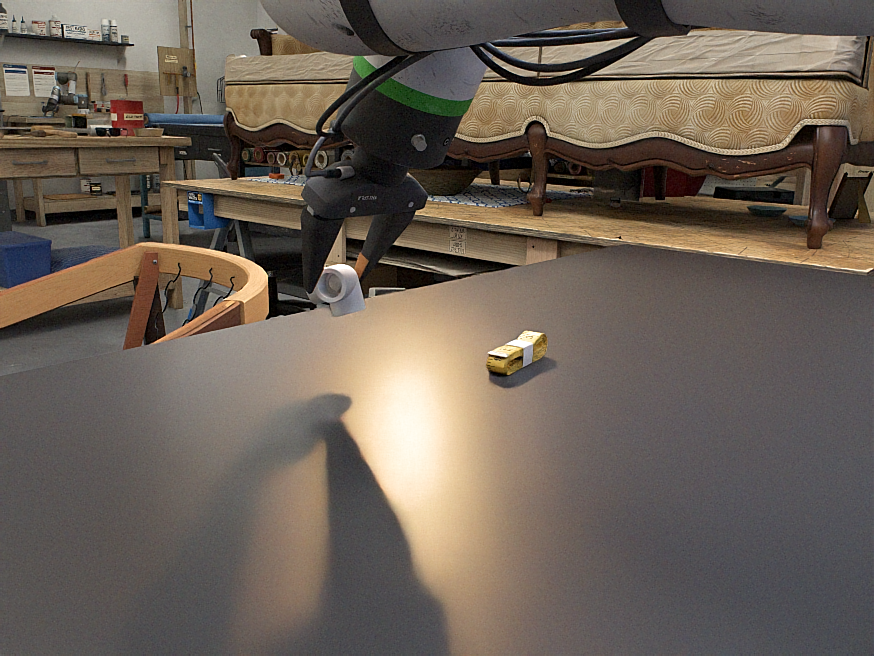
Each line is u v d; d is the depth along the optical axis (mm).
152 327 1506
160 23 7768
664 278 1299
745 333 970
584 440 633
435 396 725
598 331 962
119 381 744
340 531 486
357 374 781
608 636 393
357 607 411
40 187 6653
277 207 2653
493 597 423
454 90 620
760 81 1738
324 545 470
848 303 1149
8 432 621
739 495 546
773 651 385
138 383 739
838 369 835
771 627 404
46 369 772
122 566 443
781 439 645
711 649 385
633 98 1919
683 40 1835
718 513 520
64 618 397
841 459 609
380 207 710
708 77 1827
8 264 3417
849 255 1674
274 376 769
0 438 610
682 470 583
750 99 1749
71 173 3513
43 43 6974
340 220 699
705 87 1804
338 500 525
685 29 427
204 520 495
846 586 441
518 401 717
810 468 592
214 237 3063
